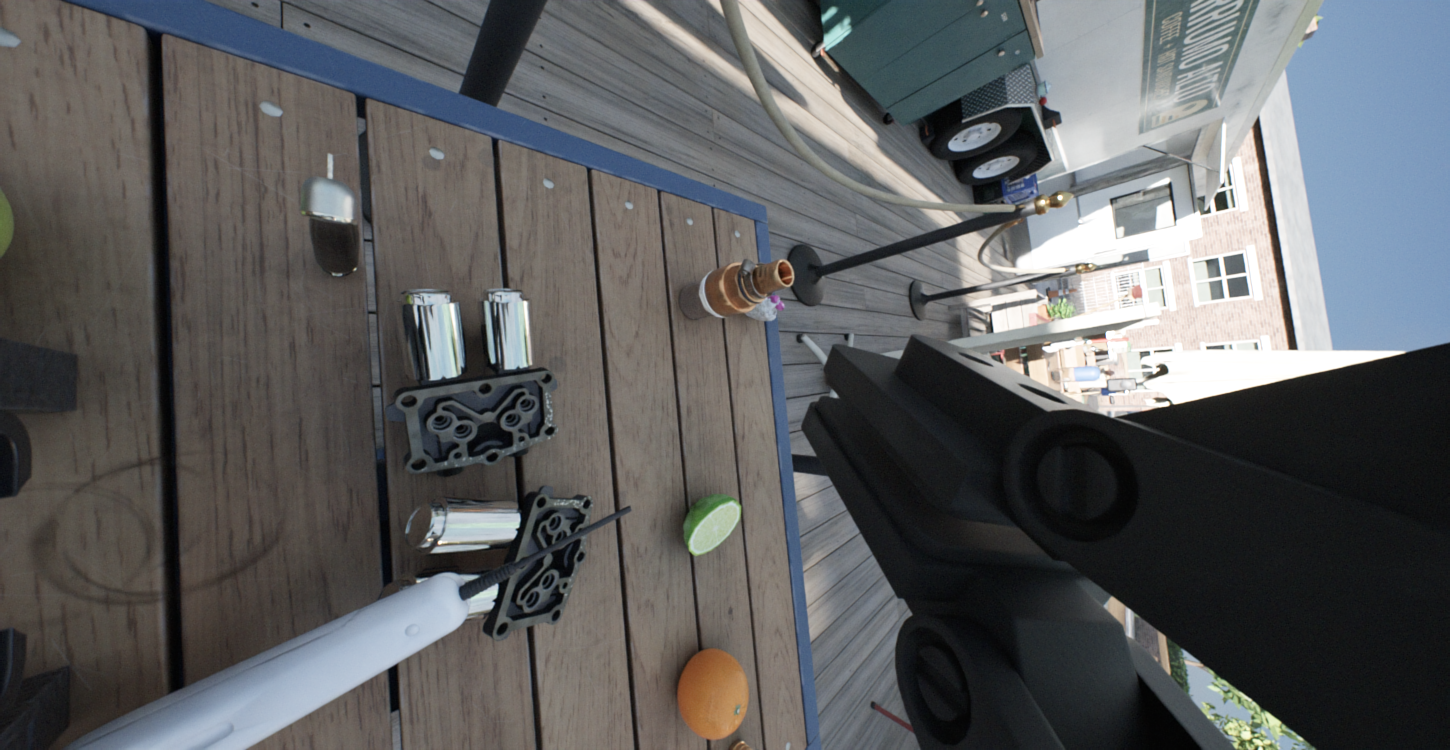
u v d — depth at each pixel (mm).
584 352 325
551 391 275
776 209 1764
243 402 198
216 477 190
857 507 55
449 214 268
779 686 446
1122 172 5056
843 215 2206
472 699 250
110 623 167
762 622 438
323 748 205
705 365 416
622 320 352
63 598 160
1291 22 2661
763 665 432
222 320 196
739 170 1610
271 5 722
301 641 166
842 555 1861
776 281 319
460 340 229
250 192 206
